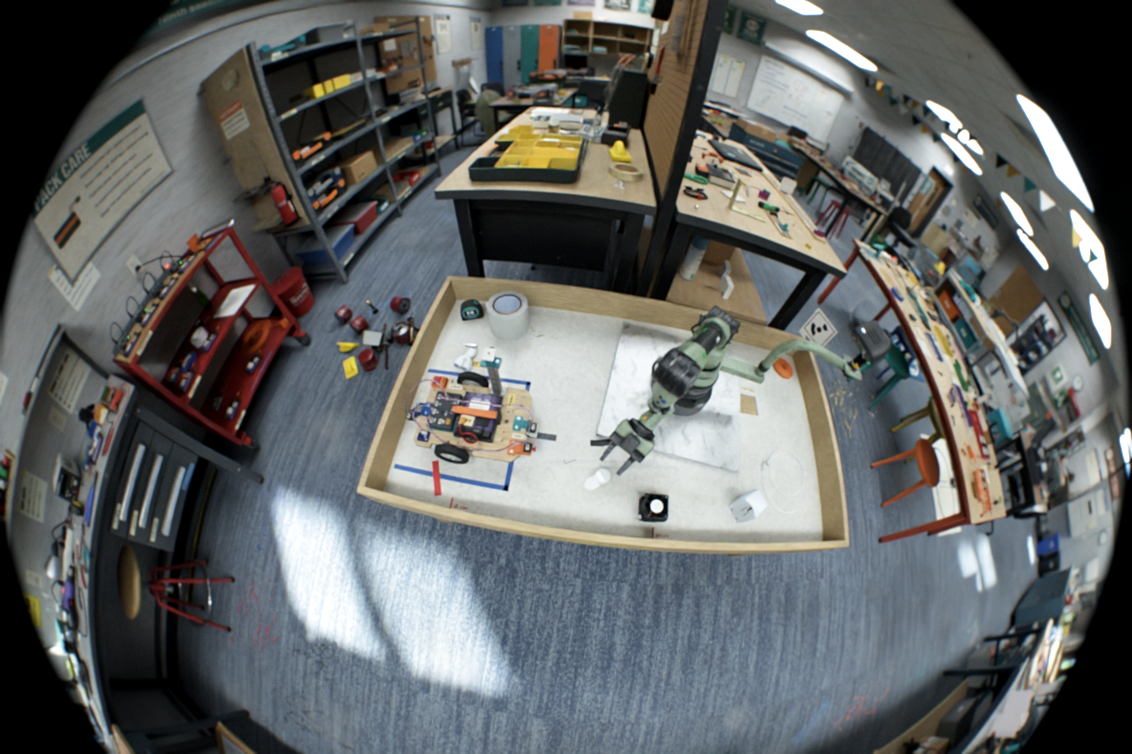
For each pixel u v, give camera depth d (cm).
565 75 223.8
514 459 74.9
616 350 97.7
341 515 117.6
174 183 49.6
